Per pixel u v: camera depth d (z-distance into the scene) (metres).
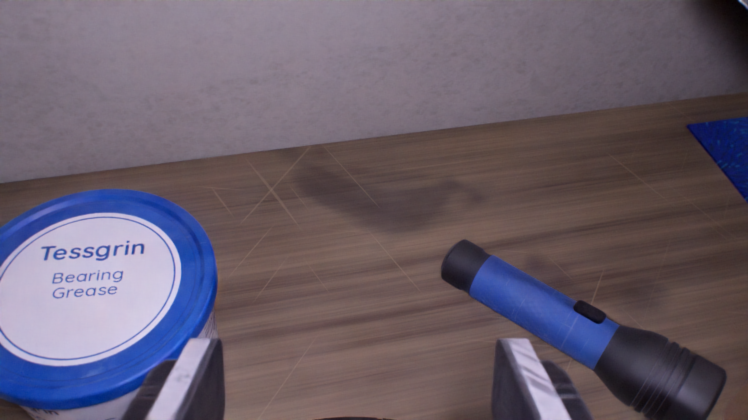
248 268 0.413
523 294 0.375
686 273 0.429
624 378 0.342
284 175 0.469
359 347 0.381
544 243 0.440
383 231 0.439
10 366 0.264
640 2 0.466
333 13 0.414
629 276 0.425
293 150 0.486
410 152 0.491
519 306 0.375
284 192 0.458
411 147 0.495
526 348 0.144
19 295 0.287
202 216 0.439
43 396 0.255
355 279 0.412
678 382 0.331
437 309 0.401
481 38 0.457
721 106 0.548
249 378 0.364
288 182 0.464
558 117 0.528
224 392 0.154
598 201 0.468
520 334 0.392
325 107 0.472
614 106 0.545
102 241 0.308
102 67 0.405
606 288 0.418
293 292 0.403
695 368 0.333
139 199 0.326
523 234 0.444
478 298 0.391
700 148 0.512
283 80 0.445
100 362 0.268
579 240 0.443
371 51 0.444
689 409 0.326
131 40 0.395
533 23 0.458
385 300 0.403
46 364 0.266
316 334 0.385
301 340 0.382
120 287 0.292
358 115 0.485
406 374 0.371
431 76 0.473
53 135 0.435
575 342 0.360
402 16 0.428
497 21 0.449
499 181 0.476
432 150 0.494
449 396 0.363
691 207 0.469
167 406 0.121
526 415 0.124
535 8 0.448
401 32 0.437
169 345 0.273
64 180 0.454
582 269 0.427
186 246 0.309
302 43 0.426
